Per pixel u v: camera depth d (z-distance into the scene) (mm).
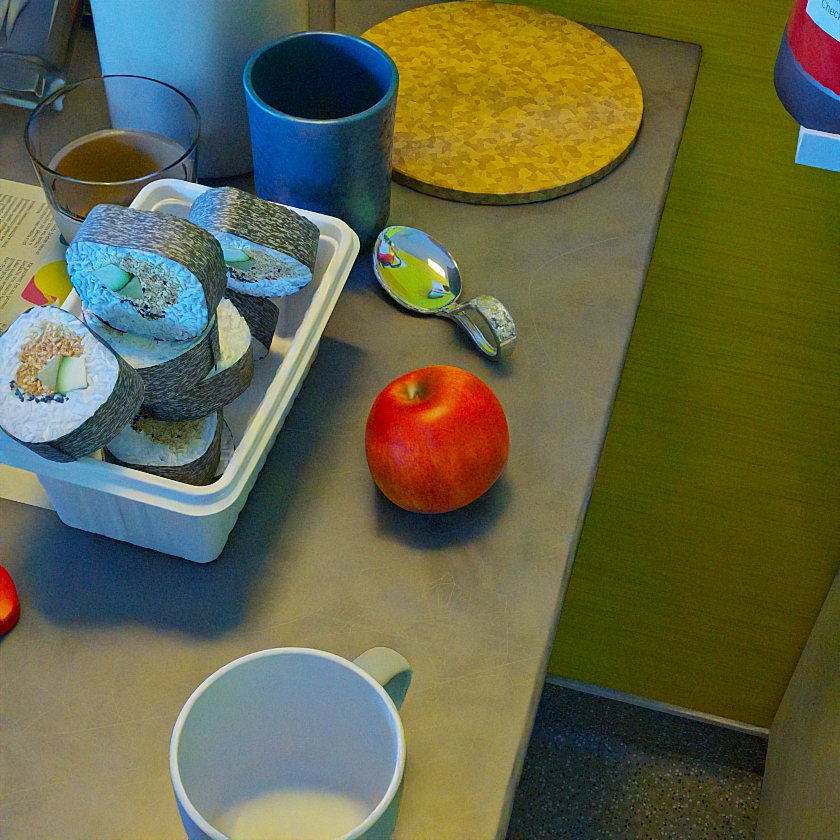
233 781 603
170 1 770
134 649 659
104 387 602
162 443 671
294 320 772
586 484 729
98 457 725
